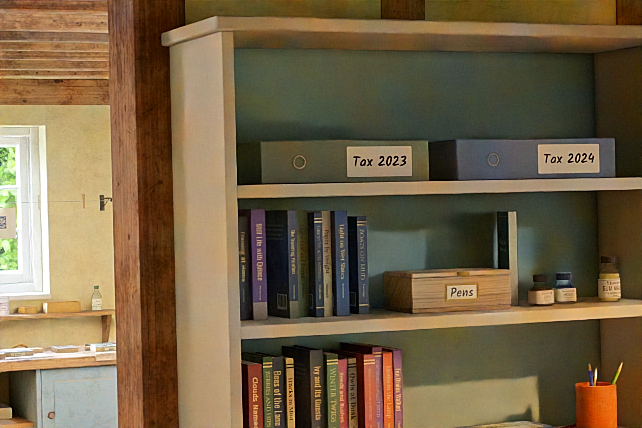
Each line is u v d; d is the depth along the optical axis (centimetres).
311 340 318.1
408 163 298.9
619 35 311.2
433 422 328.5
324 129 319.3
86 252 836.1
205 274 291.6
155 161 305.5
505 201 335.1
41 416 768.2
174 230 306.6
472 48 325.7
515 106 336.1
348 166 293.7
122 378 316.8
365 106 322.8
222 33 281.3
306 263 303.0
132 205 308.1
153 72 305.4
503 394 334.8
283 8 317.3
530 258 337.4
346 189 290.8
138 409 307.9
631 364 334.0
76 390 773.5
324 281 302.5
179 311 305.1
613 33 310.6
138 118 304.6
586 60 342.8
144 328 304.9
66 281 832.0
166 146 306.3
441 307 306.5
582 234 342.3
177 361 306.9
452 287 307.2
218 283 285.6
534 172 307.5
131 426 312.2
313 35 292.8
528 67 337.3
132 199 308.0
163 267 306.0
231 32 281.9
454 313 302.8
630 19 347.6
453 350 330.3
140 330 305.5
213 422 289.7
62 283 831.2
